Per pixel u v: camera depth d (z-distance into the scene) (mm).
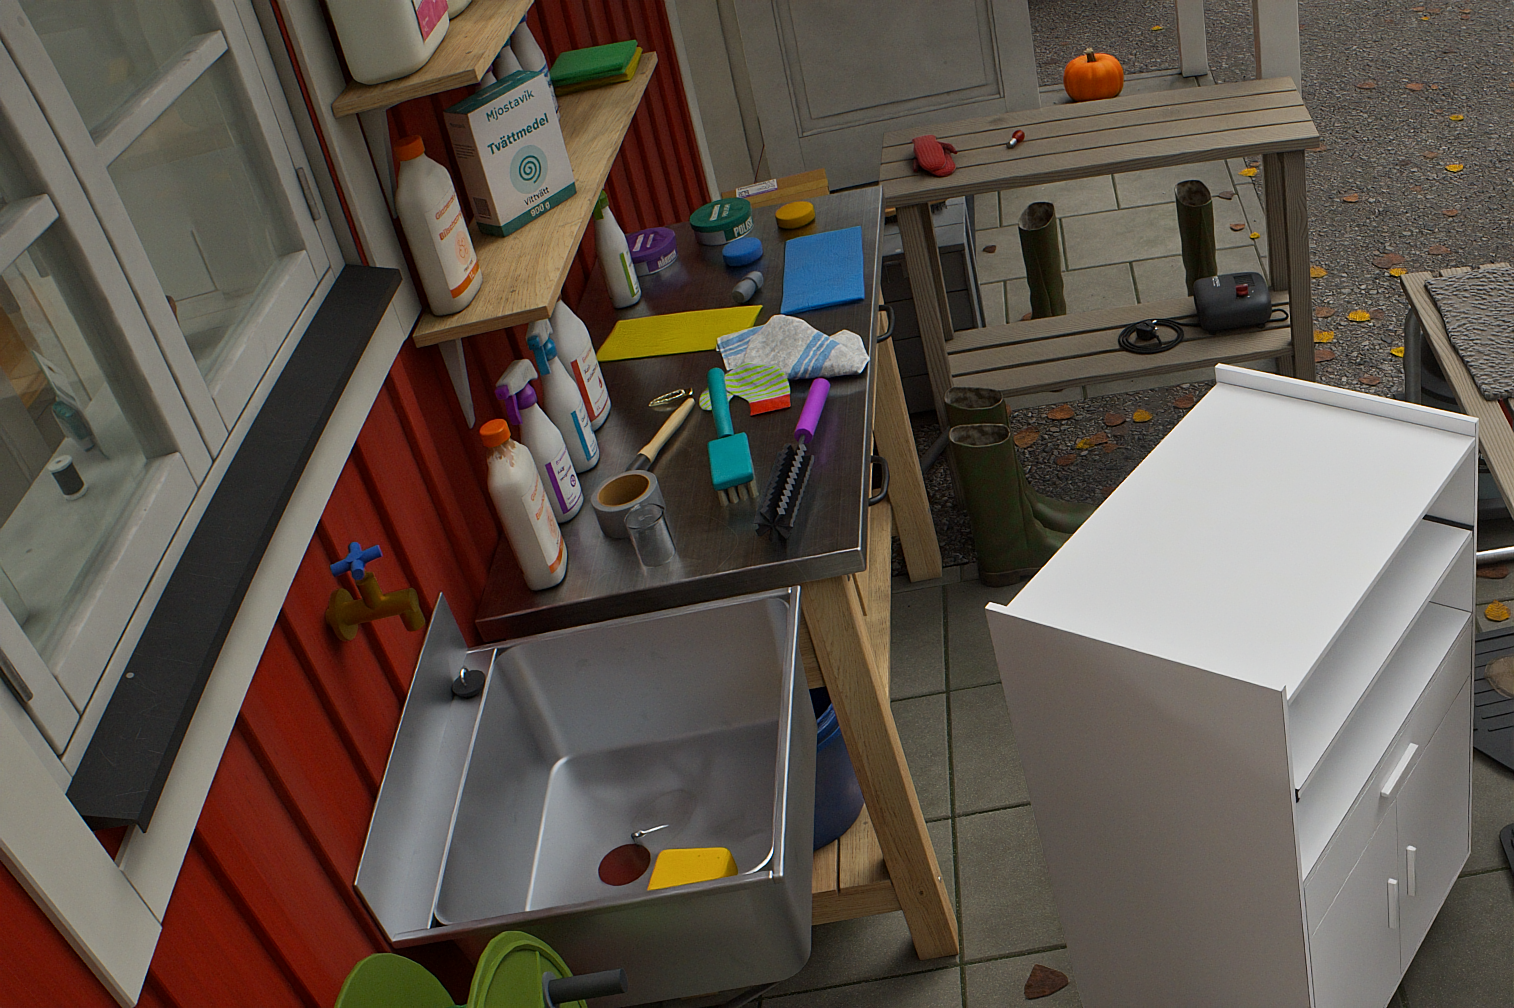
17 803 1019
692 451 2338
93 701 1185
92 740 1174
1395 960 2598
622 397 2462
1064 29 5989
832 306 2641
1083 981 2464
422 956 1772
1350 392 2298
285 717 1513
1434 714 2434
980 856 2946
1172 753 2008
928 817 3016
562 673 2069
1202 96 3439
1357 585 2027
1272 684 1863
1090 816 2167
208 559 1372
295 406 1577
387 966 1491
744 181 4895
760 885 1735
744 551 2155
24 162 1147
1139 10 6115
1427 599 2256
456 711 1930
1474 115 5273
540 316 1968
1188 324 3703
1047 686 2019
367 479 1777
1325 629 1968
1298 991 2245
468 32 1833
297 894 1484
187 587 1337
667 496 2256
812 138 4835
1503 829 2965
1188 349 3632
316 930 1514
